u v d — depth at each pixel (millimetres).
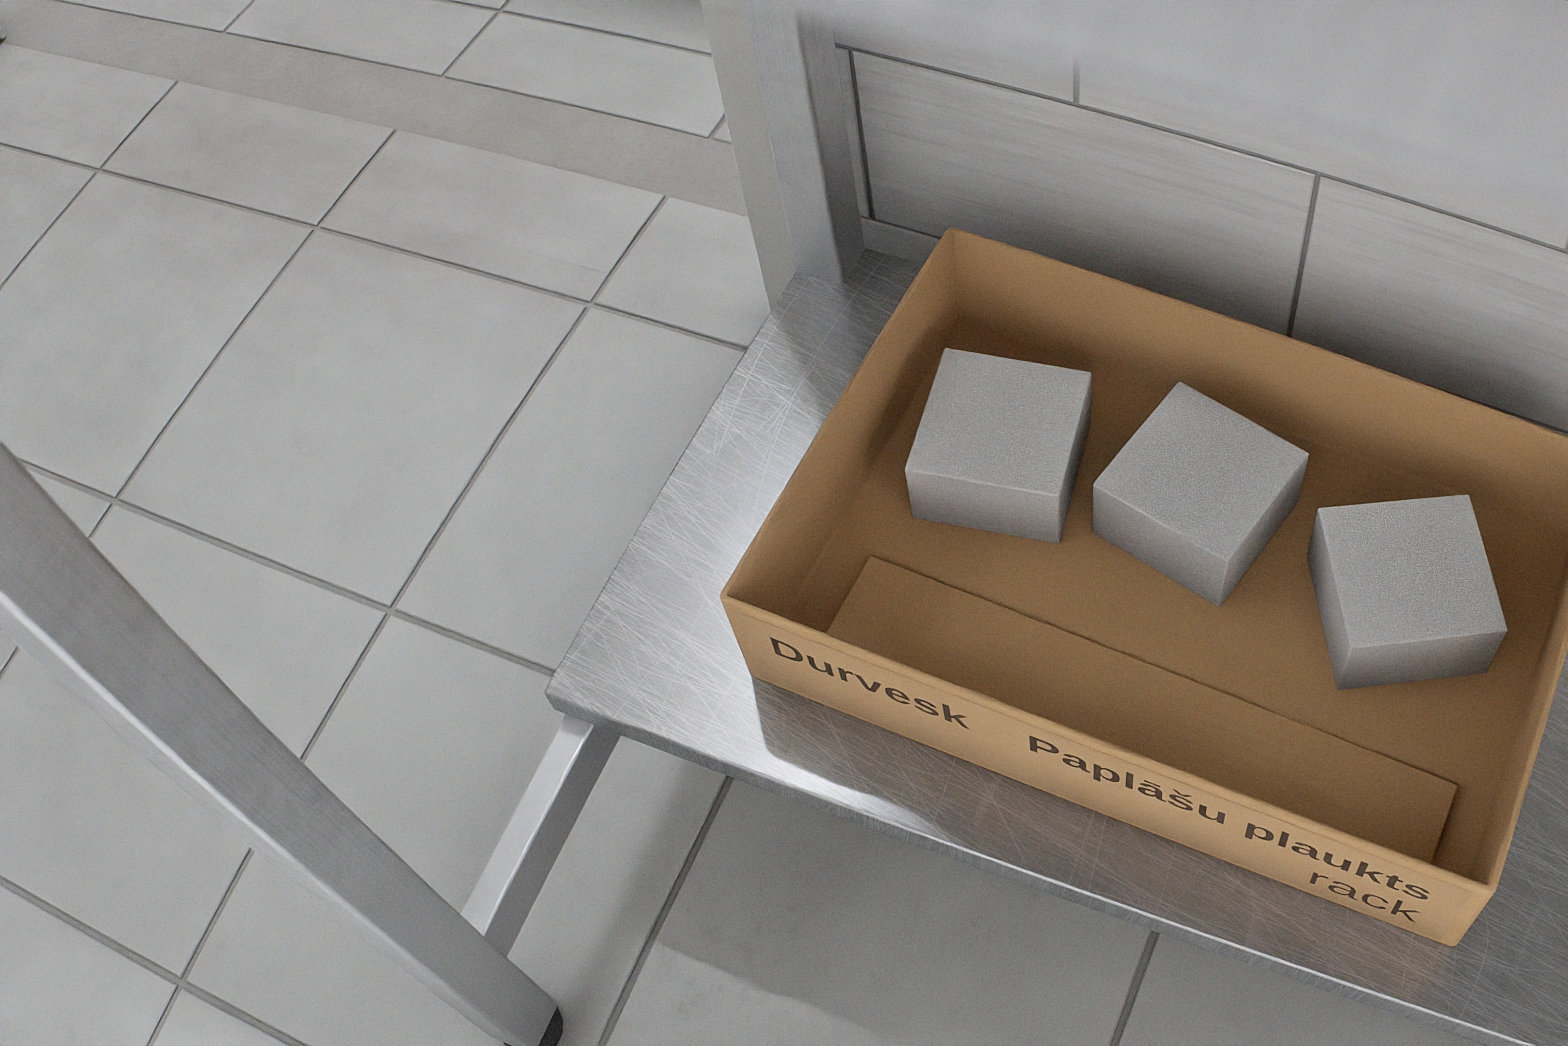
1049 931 956
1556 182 67
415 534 1050
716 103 1261
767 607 825
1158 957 953
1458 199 832
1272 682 858
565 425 1100
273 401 1096
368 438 1085
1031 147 904
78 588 421
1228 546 836
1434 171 69
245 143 1222
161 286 1144
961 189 957
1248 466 861
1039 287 902
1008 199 951
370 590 1028
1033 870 803
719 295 1164
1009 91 869
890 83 892
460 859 945
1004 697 835
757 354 941
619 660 840
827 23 811
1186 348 903
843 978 932
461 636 1019
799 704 836
